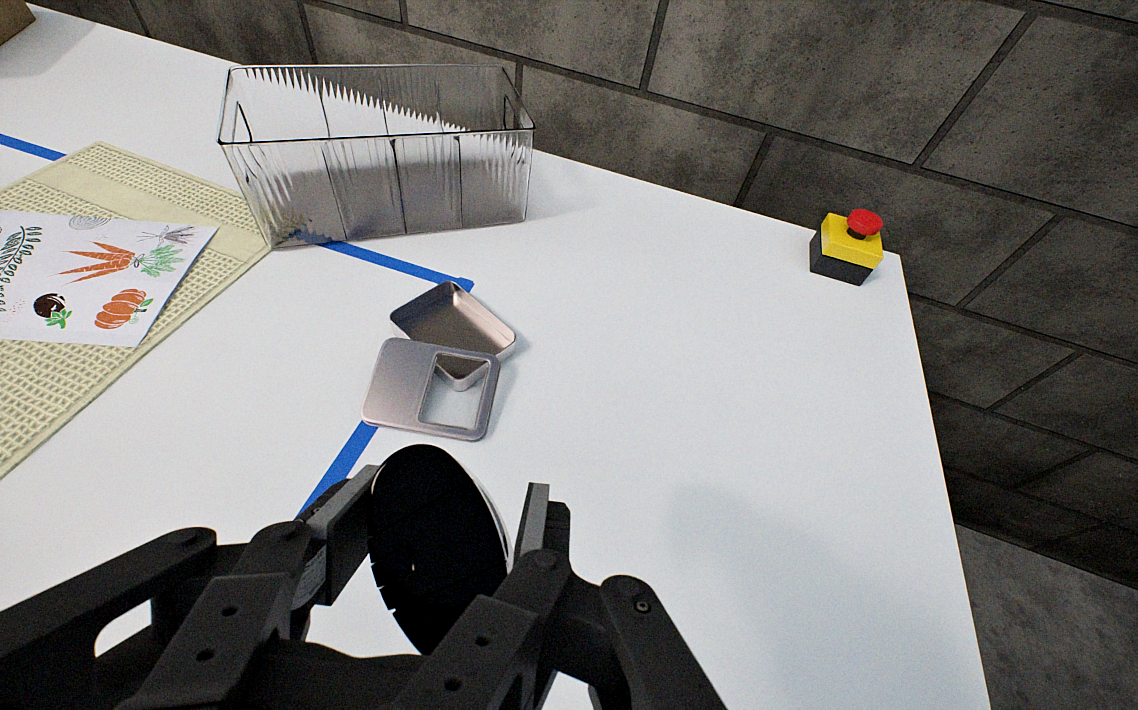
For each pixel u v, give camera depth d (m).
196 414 0.434
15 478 0.384
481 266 0.594
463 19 0.757
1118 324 0.751
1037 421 0.931
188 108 0.734
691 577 0.396
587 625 0.100
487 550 0.130
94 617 0.085
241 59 0.956
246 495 0.396
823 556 0.420
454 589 0.126
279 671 0.077
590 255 0.630
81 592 0.088
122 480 0.392
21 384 0.430
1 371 0.435
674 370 0.528
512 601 0.096
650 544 0.409
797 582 0.403
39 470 0.390
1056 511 1.086
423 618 0.123
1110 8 0.520
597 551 0.400
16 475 0.385
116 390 0.440
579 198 0.706
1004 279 0.761
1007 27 0.557
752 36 0.646
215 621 0.078
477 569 0.128
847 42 0.616
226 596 0.083
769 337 0.575
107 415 0.424
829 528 0.436
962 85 0.608
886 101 0.647
